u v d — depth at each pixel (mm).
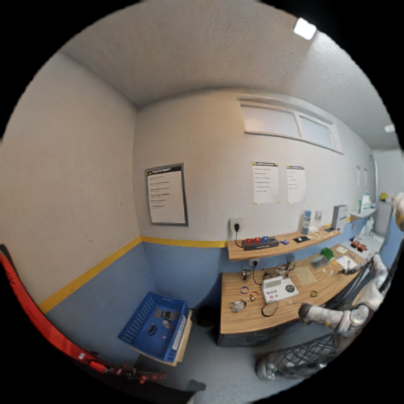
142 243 900
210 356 296
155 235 857
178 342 335
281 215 674
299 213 641
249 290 557
